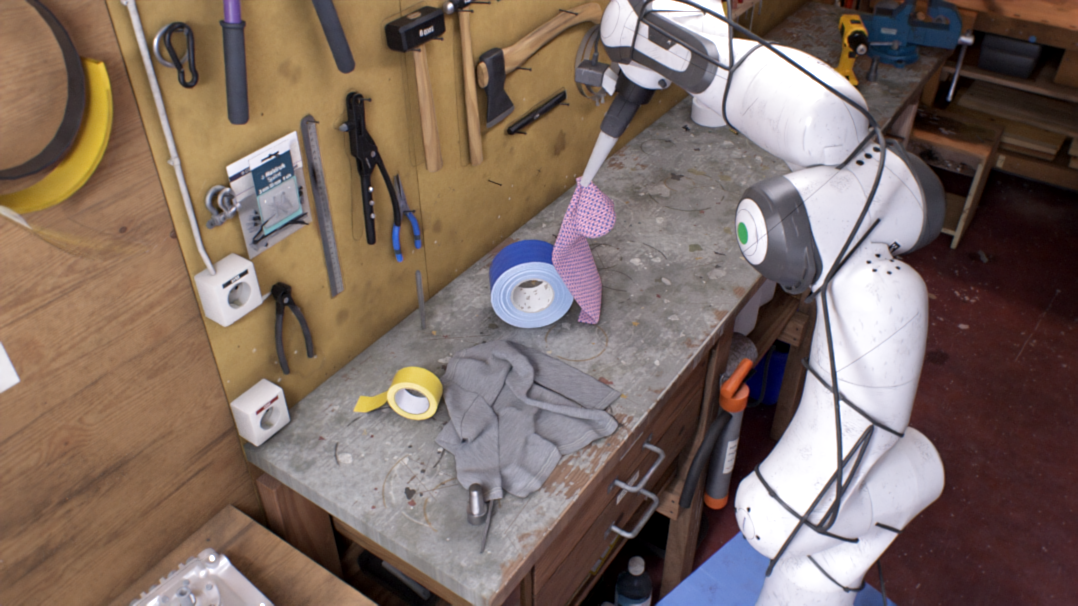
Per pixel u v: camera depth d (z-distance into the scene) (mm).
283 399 1382
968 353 3020
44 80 941
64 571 1196
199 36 1078
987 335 3093
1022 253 3478
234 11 1066
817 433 944
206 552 1185
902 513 1005
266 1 1142
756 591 1309
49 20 900
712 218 1909
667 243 1836
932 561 2371
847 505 959
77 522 1186
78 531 1192
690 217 1913
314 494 1338
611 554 1776
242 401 1351
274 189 1239
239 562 1338
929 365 2974
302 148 1285
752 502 982
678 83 1042
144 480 1259
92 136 967
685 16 1151
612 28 1147
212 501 1392
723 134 2206
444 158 1579
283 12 1170
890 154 913
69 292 1055
